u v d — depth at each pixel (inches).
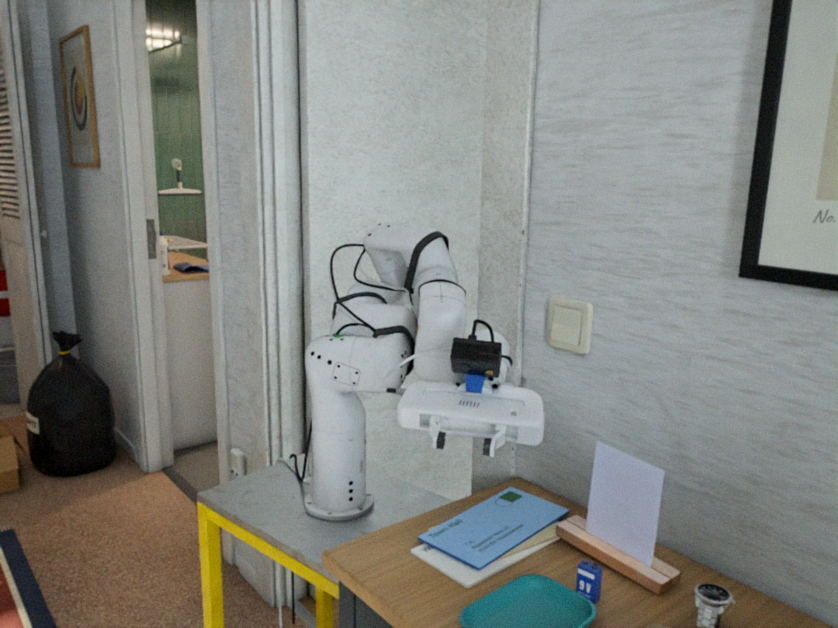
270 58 70.11
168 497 109.83
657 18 35.78
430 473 92.33
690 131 35.13
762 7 31.70
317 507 48.25
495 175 45.33
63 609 81.98
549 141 42.25
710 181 34.62
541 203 43.34
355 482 47.80
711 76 33.94
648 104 36.77
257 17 69.00
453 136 84.58
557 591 33.32
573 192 41.31
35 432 115.36
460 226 87.90
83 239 134.16
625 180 38.43
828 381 31.43
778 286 32.65
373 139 77.45
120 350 123.15
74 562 91.61
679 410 37.54
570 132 40.95
